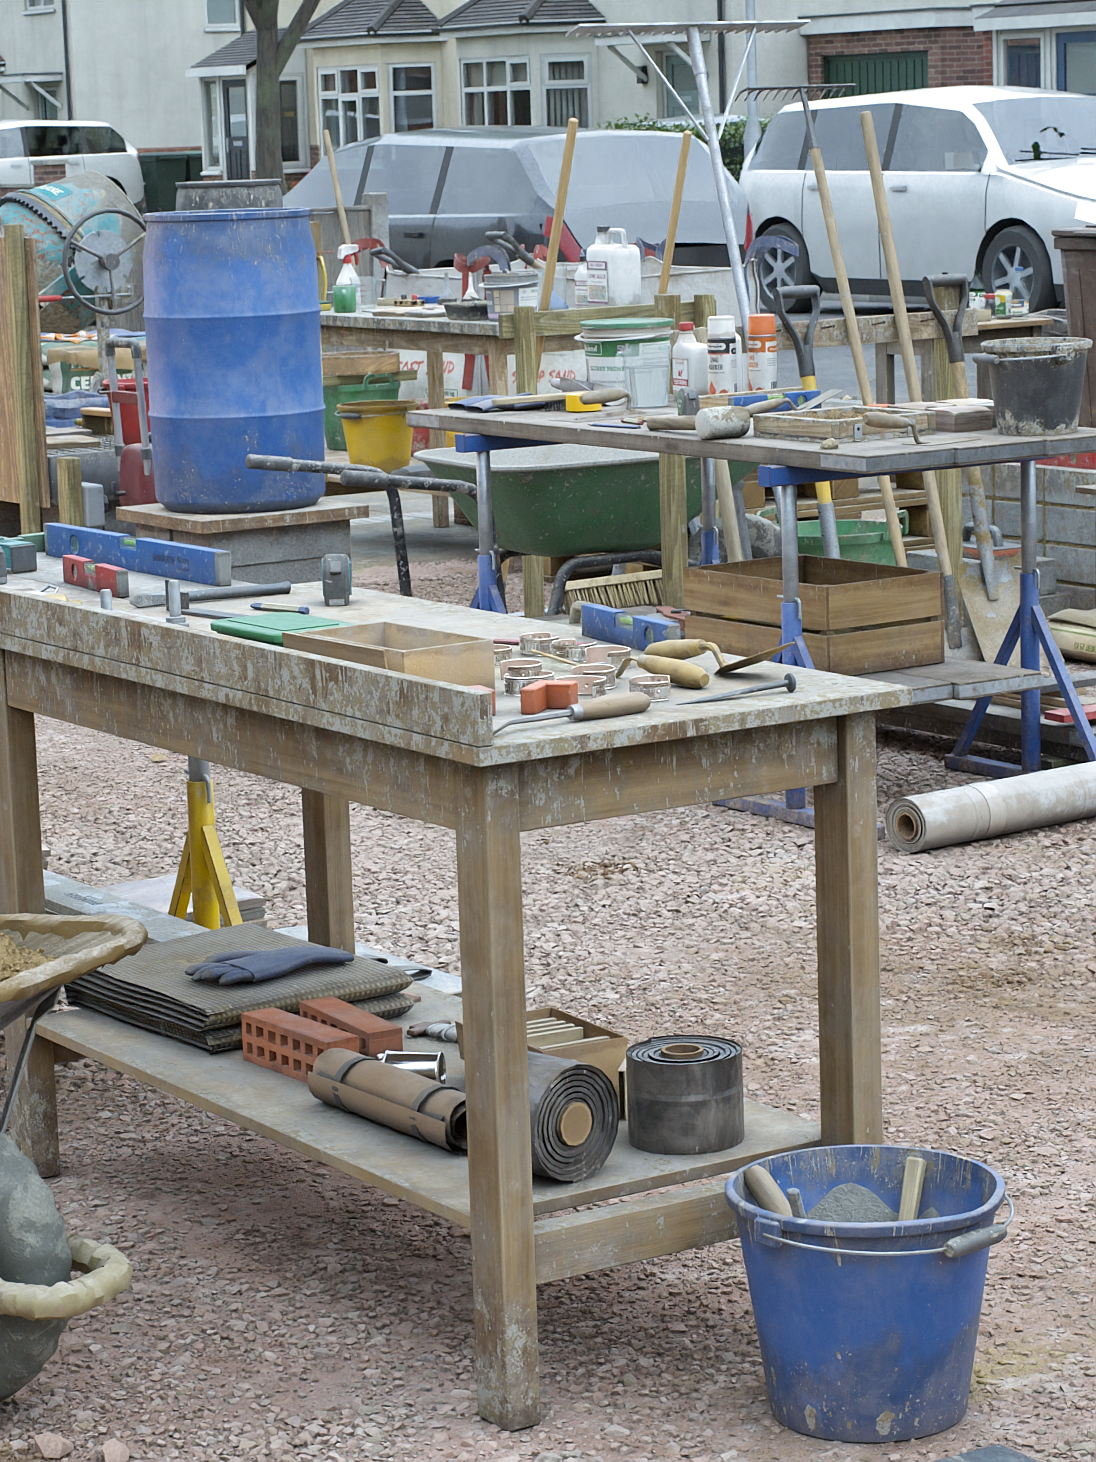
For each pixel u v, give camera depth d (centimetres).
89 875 736.6
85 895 592.4
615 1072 466.1
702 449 775.3
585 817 413.1
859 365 947.7
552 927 675.7
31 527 1065.6
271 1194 512.4
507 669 446.3
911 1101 549.4
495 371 1186.5
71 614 482.4
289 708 434.0
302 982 504.5
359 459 1297.6
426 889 713.8
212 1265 481.0
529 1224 413.9
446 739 404.1
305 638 436.8
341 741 430.6
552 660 460.3
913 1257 402.6
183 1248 489.9
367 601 522.9
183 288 984.2
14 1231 415.1
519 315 1027.5
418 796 416.8
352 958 513.9
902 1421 408.7
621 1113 456.0
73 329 1511.9
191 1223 500.8
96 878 731.2
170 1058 493.1
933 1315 406.0
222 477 990.4
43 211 1488.1
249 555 992.9
